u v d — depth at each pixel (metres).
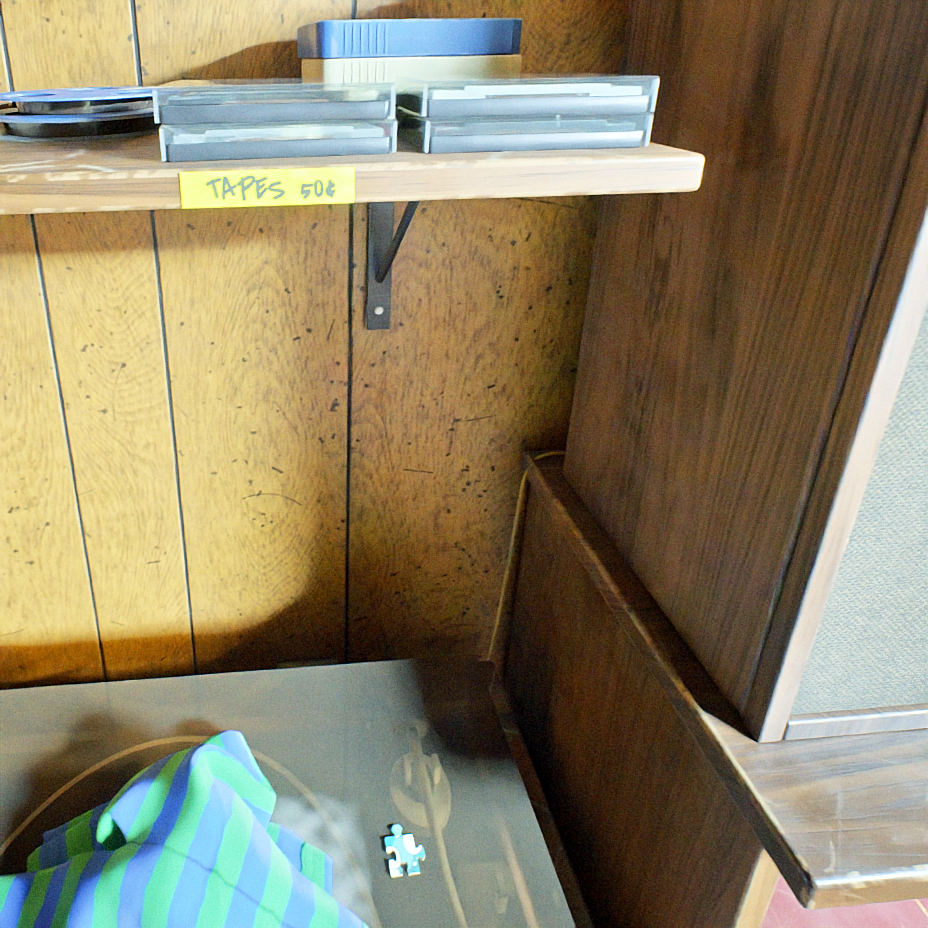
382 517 0.600
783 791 0.304
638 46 0.404
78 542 0.586
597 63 0.475
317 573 0.617
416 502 0.597
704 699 0.348
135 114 0.345
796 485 0.294
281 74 0.462
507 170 0.253
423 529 0.608
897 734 0.328
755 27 0.309
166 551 0.596
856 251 0.260
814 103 0.277
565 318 0.544
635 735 0.420
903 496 0.280
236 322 0.524
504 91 0.267
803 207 0.285
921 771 0.311
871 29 0.250
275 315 0.524
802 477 0.291
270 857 0.334
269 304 0.521
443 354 0.547
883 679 0.319
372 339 0.538
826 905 0.274
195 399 0.545
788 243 0.294
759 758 0.318
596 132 0.272
